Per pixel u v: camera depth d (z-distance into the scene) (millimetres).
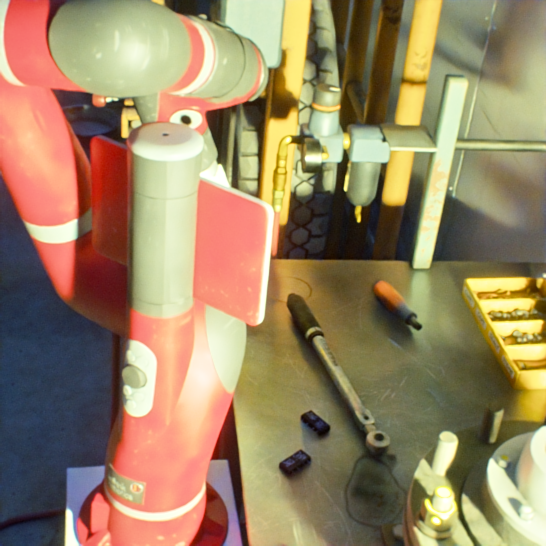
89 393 2833
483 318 1689
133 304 1181
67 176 1204
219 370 1258
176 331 1193
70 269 1303
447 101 1664
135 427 1258
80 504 1443
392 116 3252
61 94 4482
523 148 1807
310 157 1676
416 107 2366
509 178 2243
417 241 1820
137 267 1147
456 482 1150
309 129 1736
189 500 1334
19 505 2468
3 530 2400
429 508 1069
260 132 2575
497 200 2315
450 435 1143
